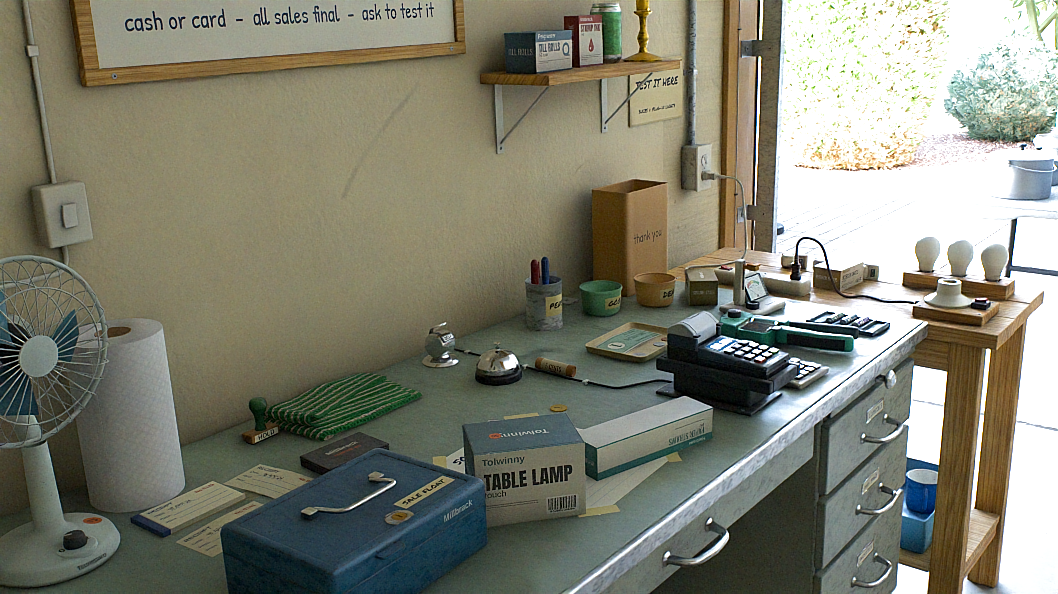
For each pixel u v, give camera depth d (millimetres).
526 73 1893
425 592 1126
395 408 1638
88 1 1316
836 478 1759
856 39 7628
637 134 2397
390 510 1128
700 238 2710
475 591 1125
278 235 1631
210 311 1553
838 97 7987
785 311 2080
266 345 1646
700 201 2680
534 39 1863
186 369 1535
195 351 1543
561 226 2219
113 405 1289
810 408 1597
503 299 2101
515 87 2028
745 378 1554
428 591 1128
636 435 1397
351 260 1760
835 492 1777
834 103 7956
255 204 1587
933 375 3780
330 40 1641
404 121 1807
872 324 1961
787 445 1532
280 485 1388
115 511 1330
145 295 1463
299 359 1704
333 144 1690
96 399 1285
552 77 1845
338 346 1767
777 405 1606
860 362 1779
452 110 1898
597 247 2237
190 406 1551
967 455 2061
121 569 1194
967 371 2020
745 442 1477
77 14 1308
